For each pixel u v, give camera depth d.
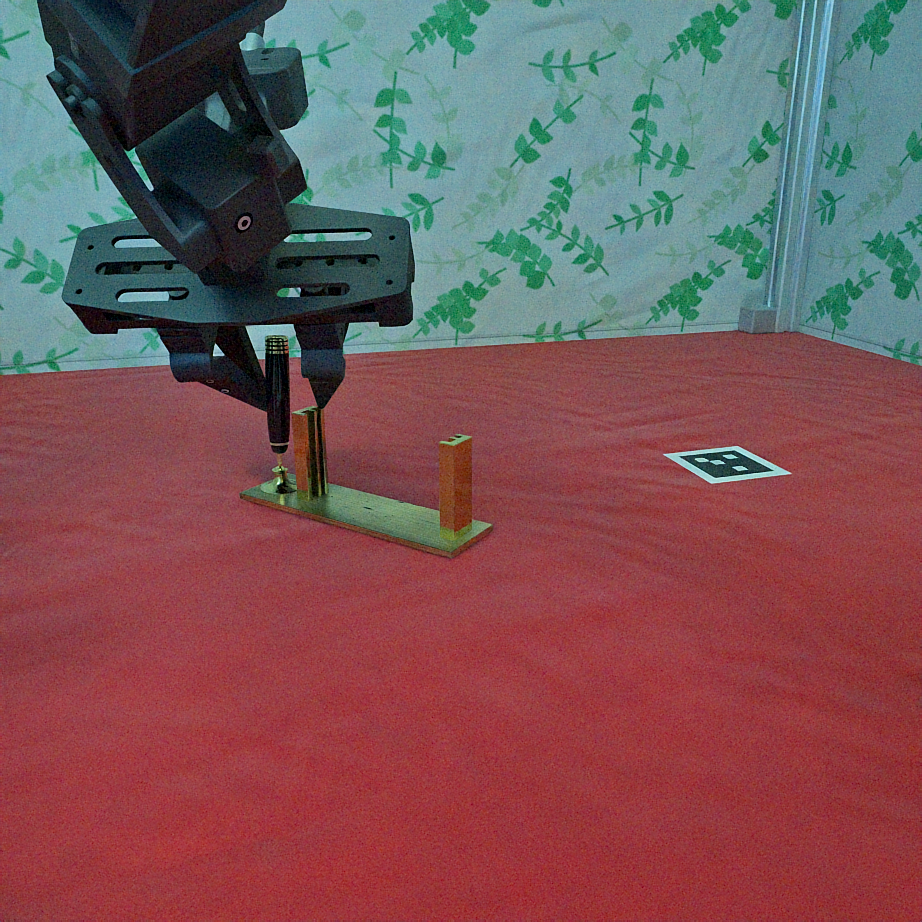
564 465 0.511
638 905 0.206
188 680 0.297
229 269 0.350
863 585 0.363
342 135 0.757
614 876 0.215
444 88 0.768
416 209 0.796
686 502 0.454
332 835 0.228
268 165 0.287
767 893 0.209
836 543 0.404
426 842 0.226
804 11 0.828
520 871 0.216
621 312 0.889
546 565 0.383
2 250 0.711
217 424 0.595
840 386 0.693
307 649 0.316
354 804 0.239
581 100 0.806
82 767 0.254
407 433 0.574
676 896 0.209
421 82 0.761
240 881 0.213
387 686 0.294
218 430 0.582
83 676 0.300
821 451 0.535
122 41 0.228
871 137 0.796
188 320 0.352
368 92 0.752
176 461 0.520
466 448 0.392
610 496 0.463
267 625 0.333
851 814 0.235
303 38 0.724
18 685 0.295
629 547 0.400
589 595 0.356
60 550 0.399
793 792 0.243
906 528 0.421
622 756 0.258
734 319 0.929
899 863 0.218
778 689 0.291
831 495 0.463
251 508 0.448
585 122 0.814
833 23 0.821
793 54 0.847
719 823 0.232
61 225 0.718
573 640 0.322
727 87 0.843
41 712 0.280
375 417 0.611
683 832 0.229
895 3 0.754
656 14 0.800
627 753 0.260
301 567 0.381
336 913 0.204
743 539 0.409
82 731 0.271
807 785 0.246
